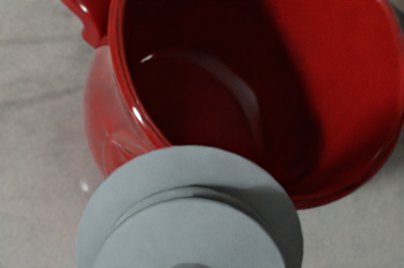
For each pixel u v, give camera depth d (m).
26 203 0.255
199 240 0.118
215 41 0.283
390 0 0.345
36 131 0.264
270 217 0.131
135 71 0.274
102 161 0.233
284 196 0.132
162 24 0.270
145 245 0.118
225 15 0.271
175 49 0.281
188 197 0.118
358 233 0.300
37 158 0.261
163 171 0.128
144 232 0.118
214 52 0.286
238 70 0.288
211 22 0.276
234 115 0.285
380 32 0.226
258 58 0.282
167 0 0.252
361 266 0.296
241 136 0.283
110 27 0.188
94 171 0.267
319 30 0.246
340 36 0.238
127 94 0.184
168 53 0.281
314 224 0.294
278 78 0.280
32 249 0.251
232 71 0.288
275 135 0.281
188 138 0.275
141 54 0.274
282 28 0.262
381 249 0.302
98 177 0.267
